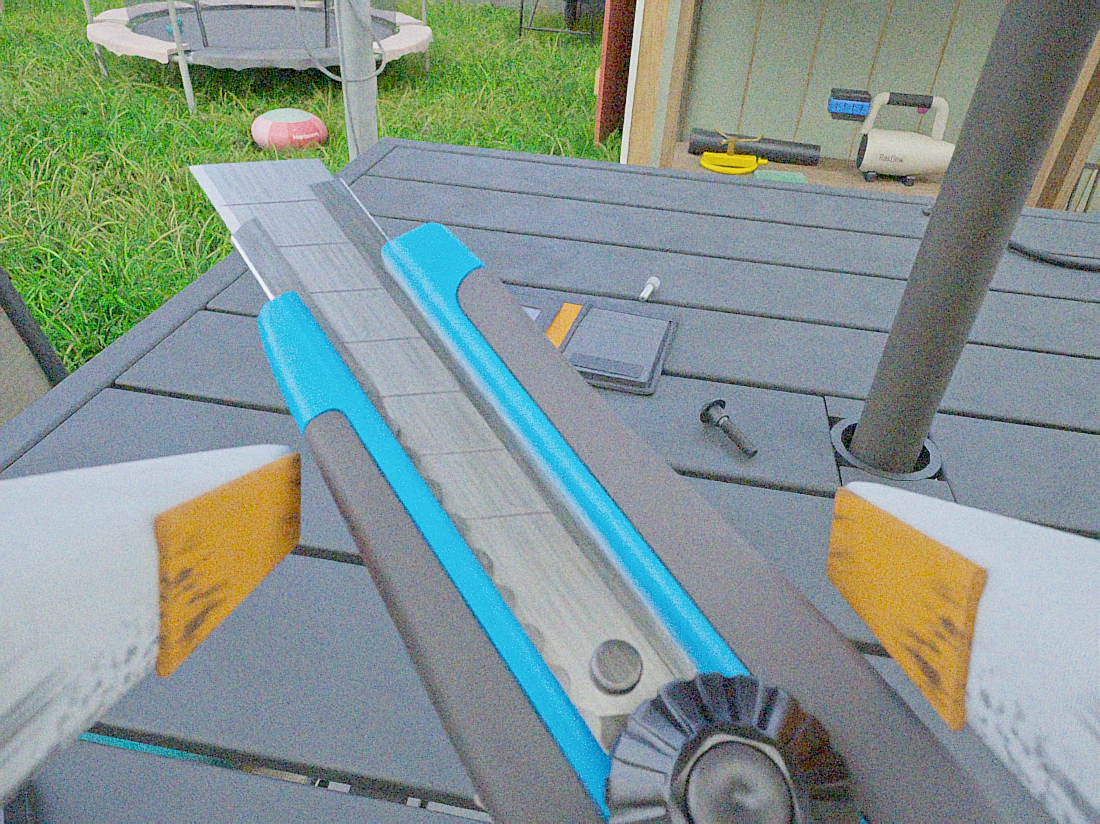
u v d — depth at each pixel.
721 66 2.688
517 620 0.088
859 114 2.418
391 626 0.338
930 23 2.514
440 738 0.297
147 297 1.856
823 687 0.080
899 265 0.697
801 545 0.395
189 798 0.273
